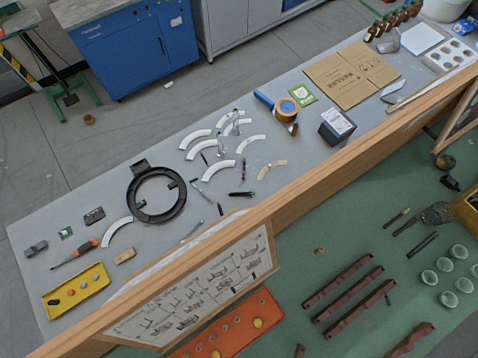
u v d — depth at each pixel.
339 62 1.342
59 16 1.589
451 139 0.994
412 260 0.978
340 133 1.103
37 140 2.164
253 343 0.888
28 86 2.371
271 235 0.663
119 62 1.926
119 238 1.032
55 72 2.163
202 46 2.386
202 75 2.391
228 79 2.367
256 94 1.239
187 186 1.109
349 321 0.867
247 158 1.153
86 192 1.108
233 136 1.197
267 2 2.241
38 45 2.090
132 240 1.028
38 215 1.074
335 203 1.068
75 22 1.566
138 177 1.126
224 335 0.895
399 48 1.352
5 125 2.228
